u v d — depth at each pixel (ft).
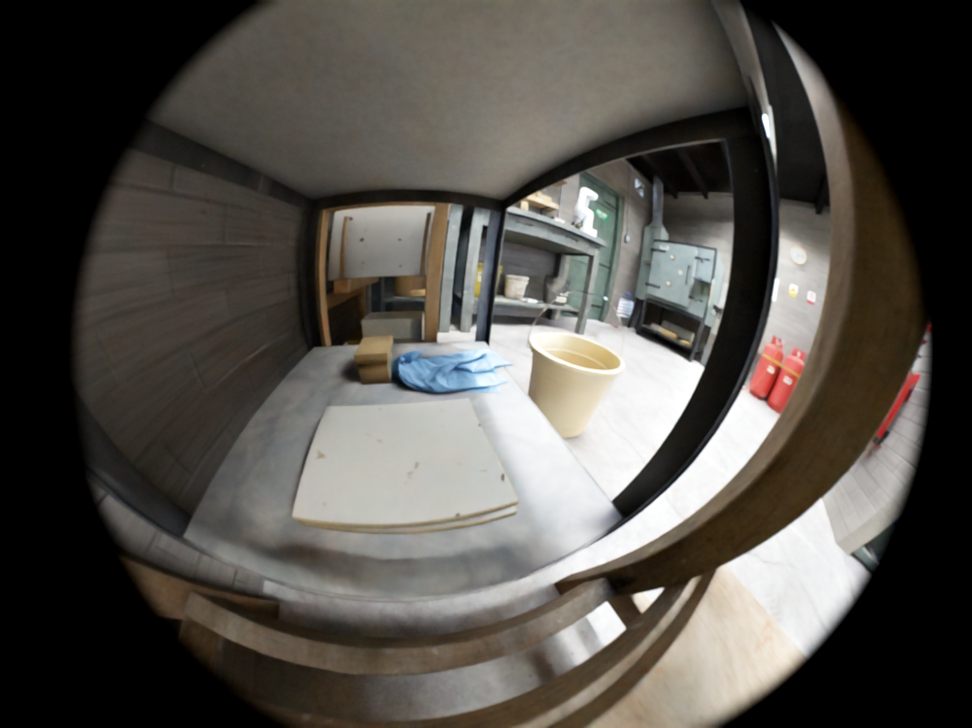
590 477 0.748
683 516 0.805
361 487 0.481
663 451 0.453
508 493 0.599
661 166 4.109
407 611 0.328
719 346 0.301
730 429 1.758
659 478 0.441
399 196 1.233
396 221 1.612
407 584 0.262
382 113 0.277
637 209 6.447
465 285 3.997
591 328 6.983
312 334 1.430
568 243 4.327
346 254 1.526
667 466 0.424
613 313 8.560
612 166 5.071
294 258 0.957
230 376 0.382
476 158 0.800
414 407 0.955
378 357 1.112
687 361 5.435
